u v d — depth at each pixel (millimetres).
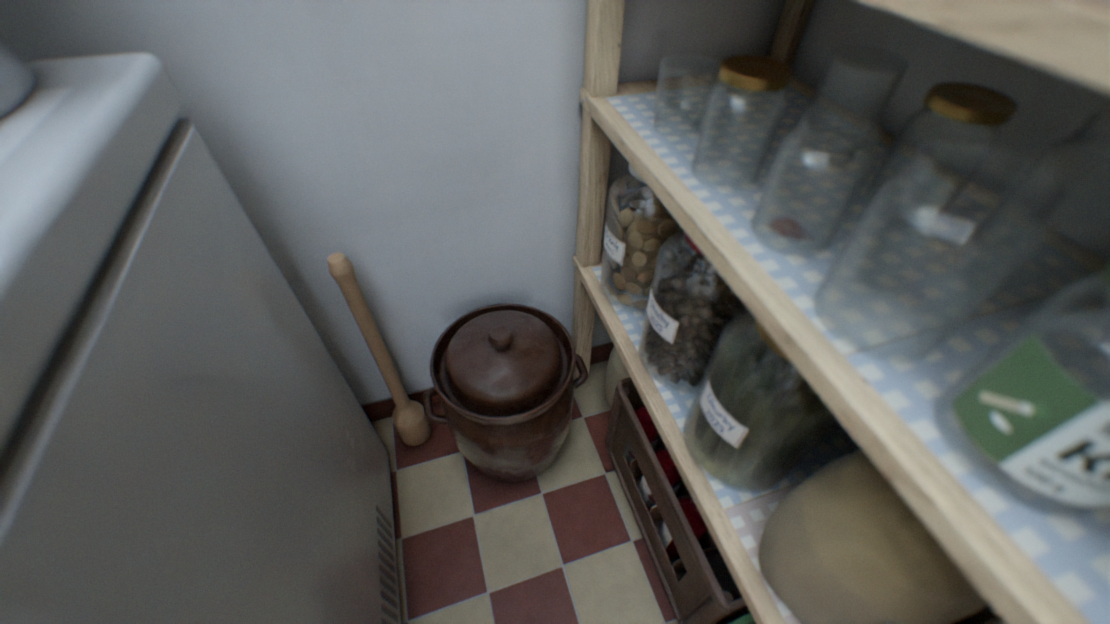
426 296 885
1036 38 186
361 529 707
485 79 637
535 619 842
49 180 282
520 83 656
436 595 866
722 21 685
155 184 391
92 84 375
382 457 952
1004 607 249
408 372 1028
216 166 499
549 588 876
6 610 199
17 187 272
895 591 381
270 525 437
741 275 408
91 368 273
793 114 633
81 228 290
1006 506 272
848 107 652
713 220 463
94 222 302
